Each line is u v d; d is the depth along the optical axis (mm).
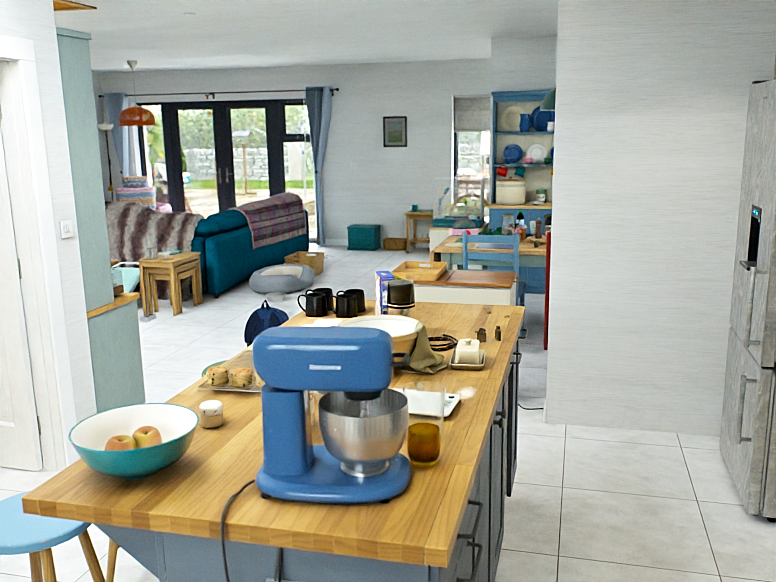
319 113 10549
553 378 4283
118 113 11274
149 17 5888
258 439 1936
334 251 10504
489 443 2333
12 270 3597
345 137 10661
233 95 10939
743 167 3555
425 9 5701
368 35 7255
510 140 7784
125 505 1607
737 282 3587
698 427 4141
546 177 7774
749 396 3254
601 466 3788
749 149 3442
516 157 7783
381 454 1602
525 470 3757
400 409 1606
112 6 5344
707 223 3906
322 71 10541
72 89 3796
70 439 1677
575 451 3966
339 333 1623
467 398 2200
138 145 11605
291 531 1497
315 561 1521
